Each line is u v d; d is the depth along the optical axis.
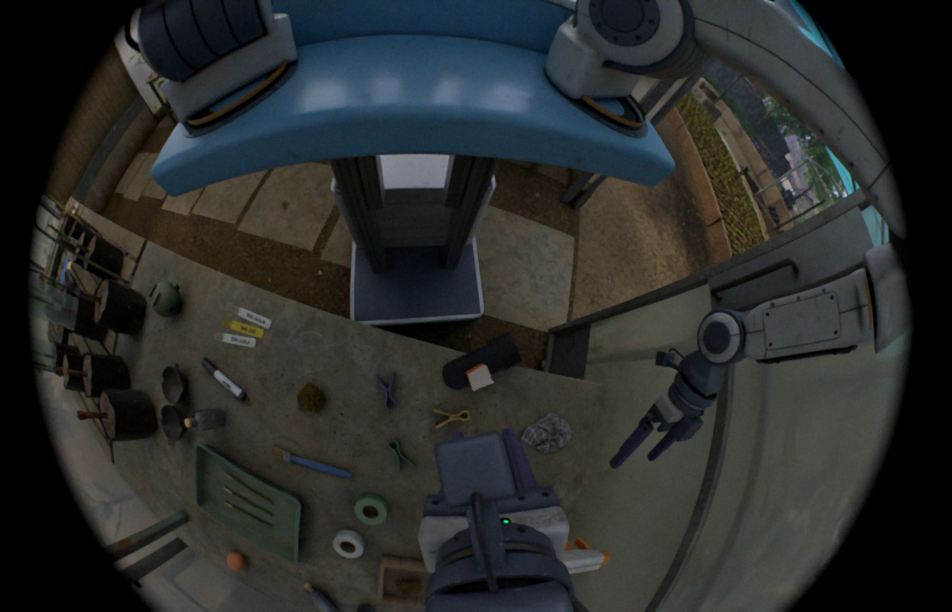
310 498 0.336
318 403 0.374
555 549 0.096
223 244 1.096
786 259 0.228
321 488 0.348
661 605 0.192
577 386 0.492
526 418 0.457
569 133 0.173
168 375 0.290
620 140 0.182
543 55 0.208
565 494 0.428
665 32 0.082
